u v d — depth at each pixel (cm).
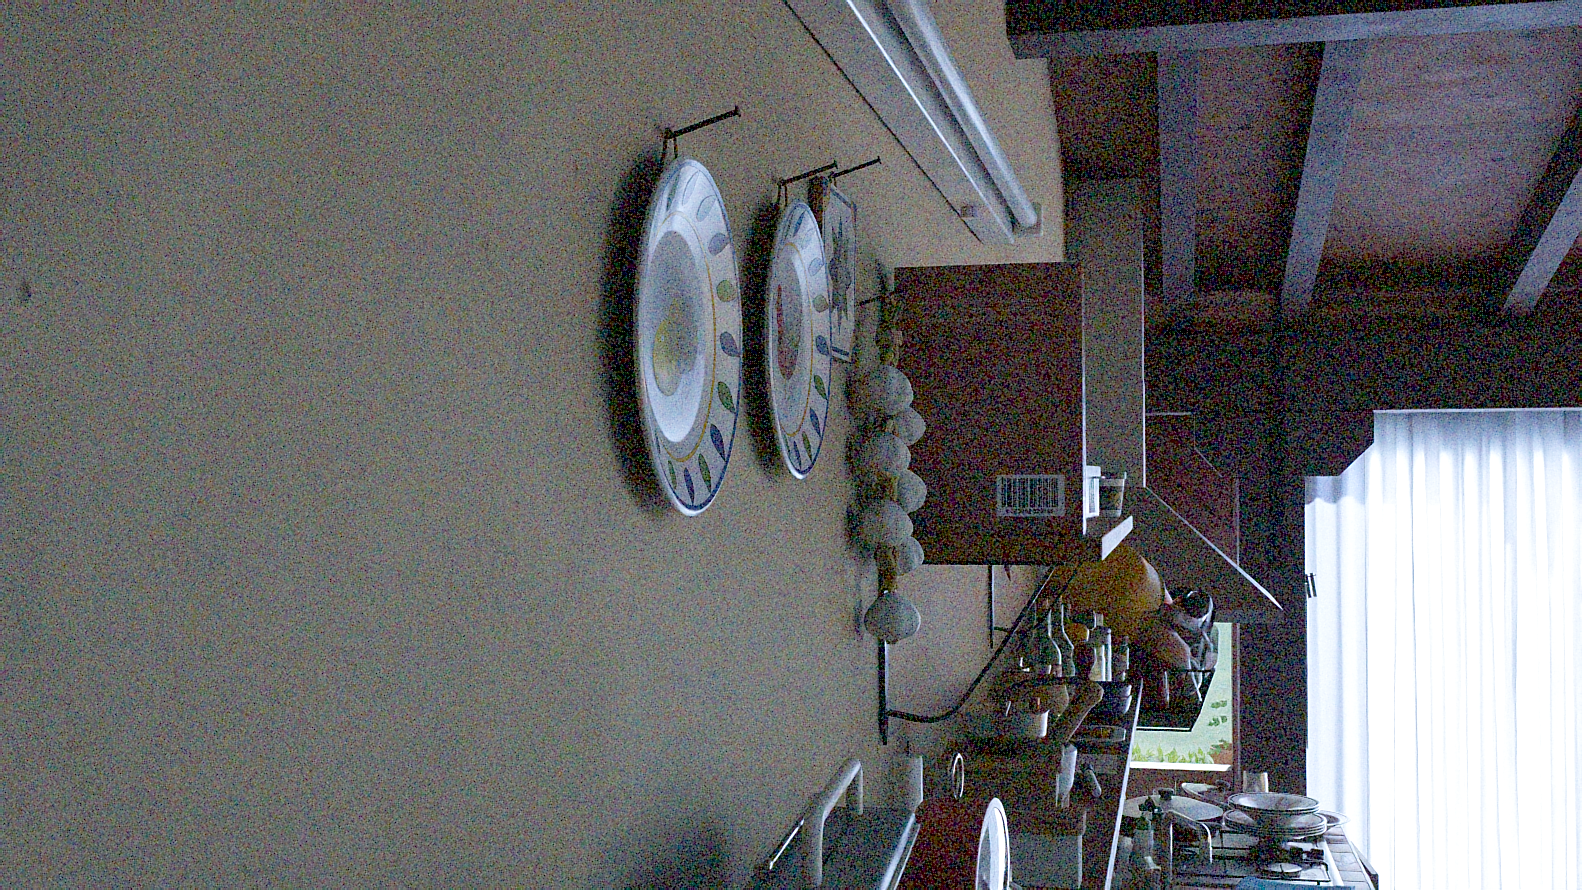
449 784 61.3
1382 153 386.7
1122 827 411.5
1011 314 148.1
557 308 72.2
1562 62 340.9
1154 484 518.1
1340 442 460.1
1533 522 477.0
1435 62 343.5
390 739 56.8
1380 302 483.4
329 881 52.7
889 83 137.1
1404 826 485.0
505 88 66.8
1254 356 466.6
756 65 107.0
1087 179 409.5
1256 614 378.1
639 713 83.0
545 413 70.8
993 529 148.3
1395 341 458.0
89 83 41.1
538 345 70.1
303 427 51.3
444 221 61.2
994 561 147.2
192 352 45.4
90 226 41.1
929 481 149.7
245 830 48.0
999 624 251.5
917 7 123.0
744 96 104.0
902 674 162.3
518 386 68.0
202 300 45.9
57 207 39.9
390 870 56.7
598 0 77.8
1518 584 480.1
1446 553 488.0
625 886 81.0
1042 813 146.7
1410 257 448.4
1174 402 471.5
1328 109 336.9
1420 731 485.8
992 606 236.7
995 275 148.5
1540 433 482.5
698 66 93.9
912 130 155.4
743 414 103.3
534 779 69.5
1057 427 147.1
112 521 42.0
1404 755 485.8
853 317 133.4
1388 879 488.9
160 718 43.9
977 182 186.6
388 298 56.9
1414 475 487.4
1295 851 399.8
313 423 51.9
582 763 75.1
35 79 39.2
